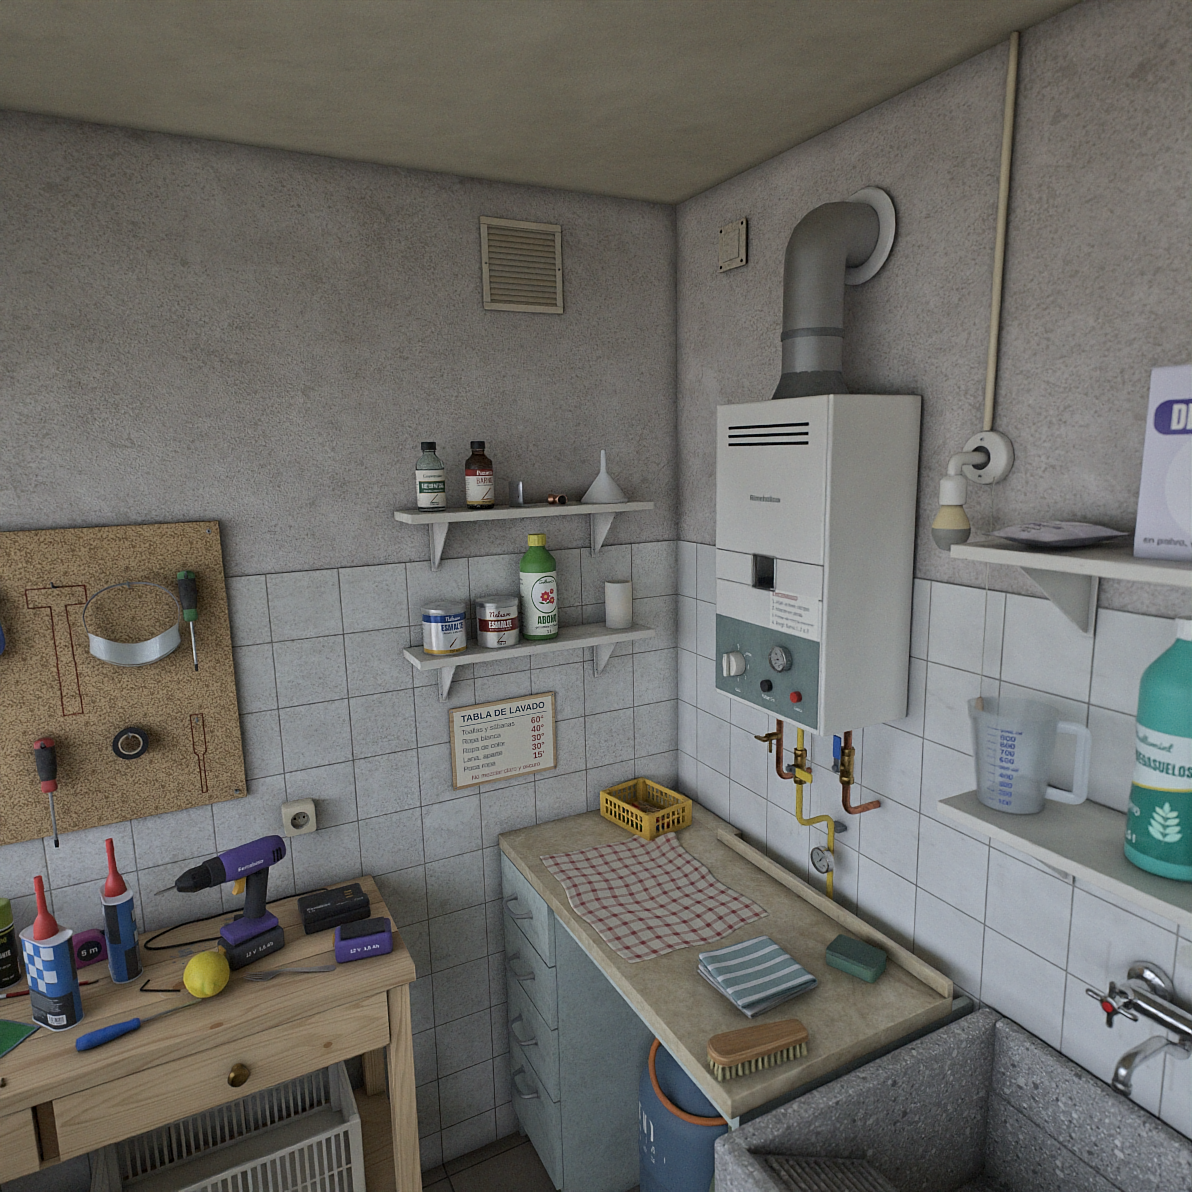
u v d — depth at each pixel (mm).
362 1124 1899
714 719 2146
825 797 1793
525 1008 2047
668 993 1472
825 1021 1394
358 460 1803
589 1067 1961
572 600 2096
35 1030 1447
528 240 1902
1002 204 1277
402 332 1807
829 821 1728
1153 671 1026
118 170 1528
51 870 1641
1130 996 1161
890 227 1470
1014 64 1242
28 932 1461
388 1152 1822
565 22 1177
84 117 1478
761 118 1535
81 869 1665
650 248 2058
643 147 1668
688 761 2282
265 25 1171
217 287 1629
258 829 1815
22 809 1586
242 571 1727
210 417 1657
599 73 1337
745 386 1902
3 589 1520
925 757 1535
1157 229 1104
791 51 1279
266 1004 1500
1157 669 1022
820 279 1454
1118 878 1037
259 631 1755
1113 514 1191
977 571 1401
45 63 1277
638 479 2140
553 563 1938
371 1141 1852
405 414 1836
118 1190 1733
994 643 1379
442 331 1847
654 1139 1810
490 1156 2182
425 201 1789
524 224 1890
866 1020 1395
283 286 1684
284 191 1659
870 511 1434
